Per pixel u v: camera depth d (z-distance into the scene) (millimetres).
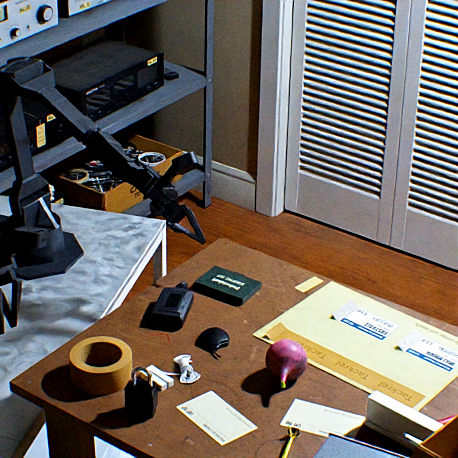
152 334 2166
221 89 4244
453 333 2185
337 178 4173
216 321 2208
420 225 4020
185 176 4275
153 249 2664
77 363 2002
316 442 1905
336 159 4130
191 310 2238
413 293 3897
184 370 2051
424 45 3731
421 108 3828
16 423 2067
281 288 2312
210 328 2160
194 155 2277
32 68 2359
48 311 2384
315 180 4217
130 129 4606
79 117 2332
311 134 4156
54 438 2089
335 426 1941
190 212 2299
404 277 3983
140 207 4065
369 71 3903
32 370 2059
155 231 2678
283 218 4325
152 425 1936
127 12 3633
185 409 1974
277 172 4245
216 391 2021
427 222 3997
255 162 4290
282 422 1949
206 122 4203
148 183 2279
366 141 4033
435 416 1967
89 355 2065
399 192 4016
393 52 3800
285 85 4096
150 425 1936
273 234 4221
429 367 2087
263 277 2346
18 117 2433
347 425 1944
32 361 2232
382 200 4073
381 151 3998
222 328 2188
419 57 3749
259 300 2273
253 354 2118
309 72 4048
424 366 2089
